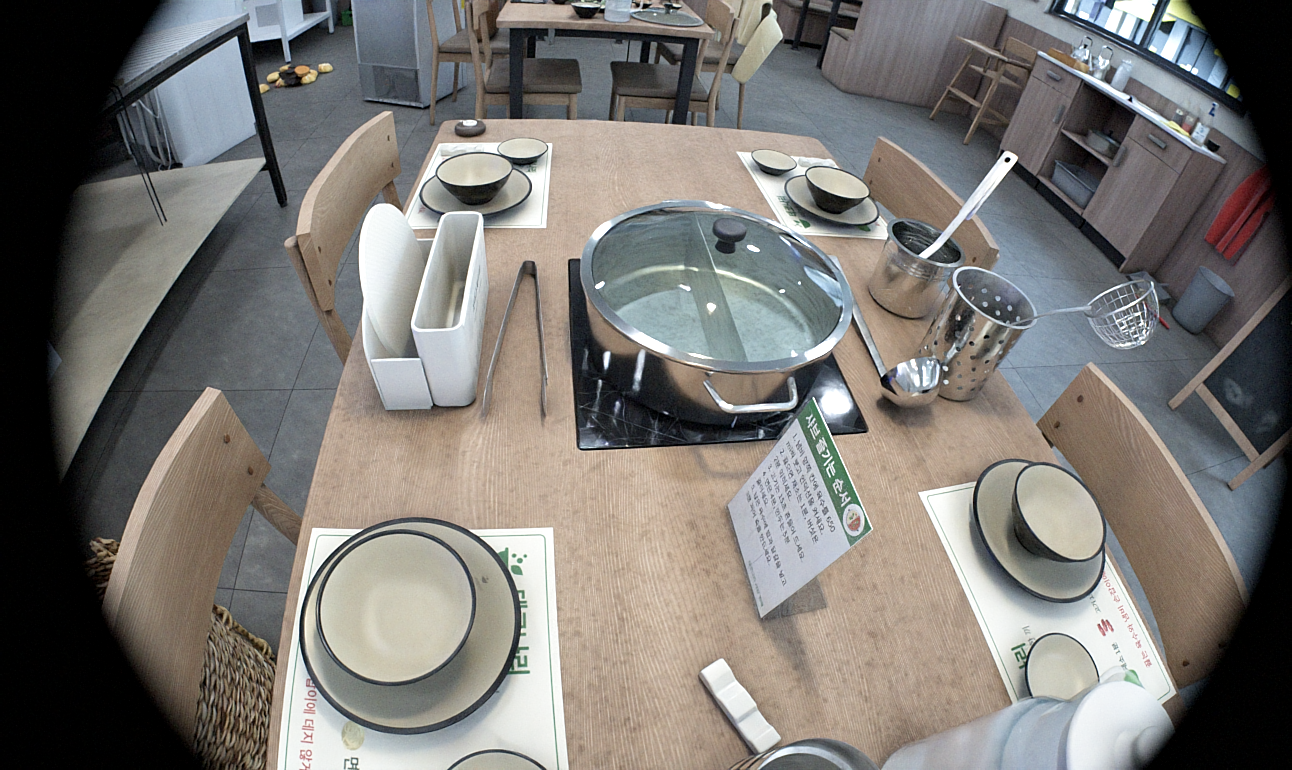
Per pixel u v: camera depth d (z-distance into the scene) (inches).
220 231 71.42
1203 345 89.31
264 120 67.26
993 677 14.98
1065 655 15.08
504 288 25.51
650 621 15.59
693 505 18.71
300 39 156.03
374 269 17.58
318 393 53.39
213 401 15.43
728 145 41.17
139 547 11.46
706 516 18.46
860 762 8.53
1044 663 15.02
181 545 13.62
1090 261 104.58
